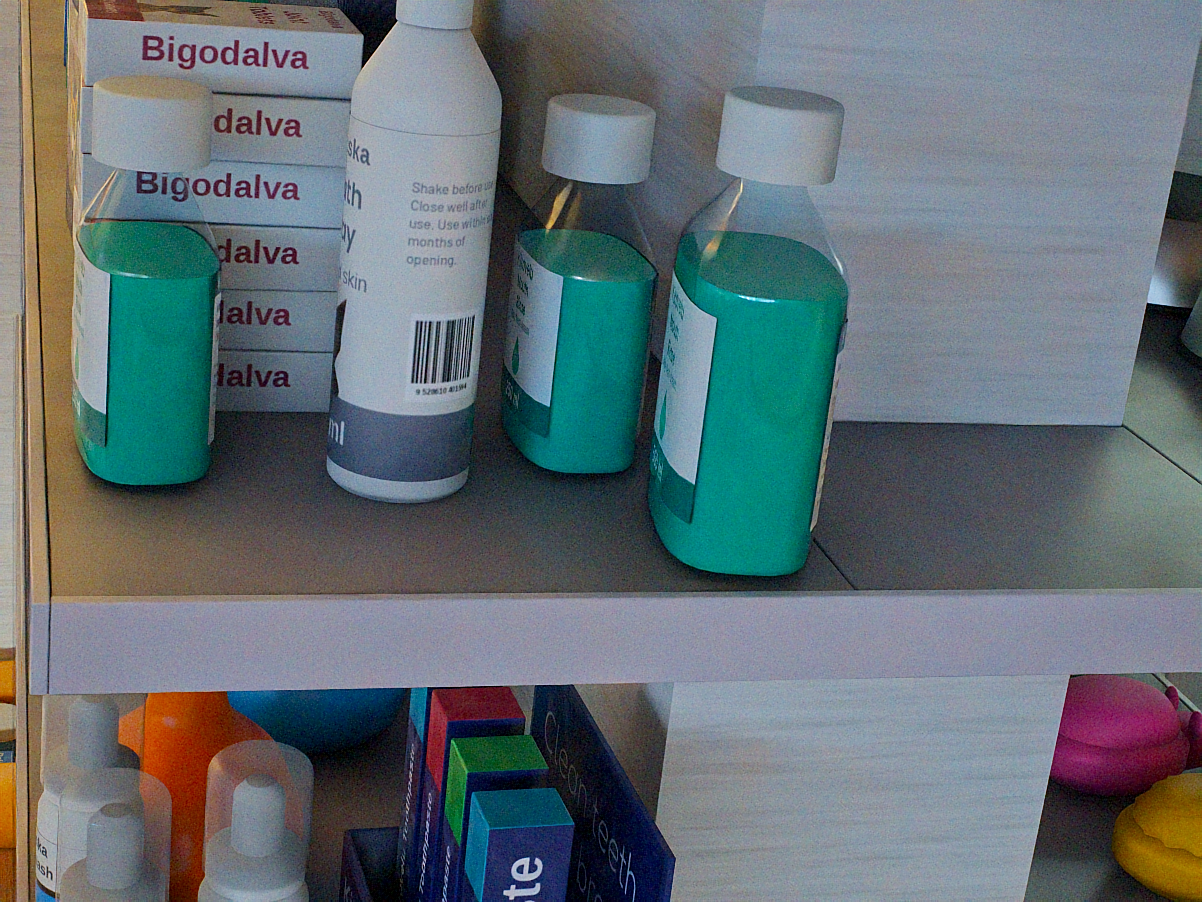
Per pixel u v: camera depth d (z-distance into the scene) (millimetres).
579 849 953
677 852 995
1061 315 942
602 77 1088
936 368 936
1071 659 782
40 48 1520
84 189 812
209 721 1042
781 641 747
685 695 965
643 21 1019
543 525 781
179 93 745
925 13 874
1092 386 960
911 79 883
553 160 806
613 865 906
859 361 925
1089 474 901
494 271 1097
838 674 758
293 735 1206
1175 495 888
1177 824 1176
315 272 846
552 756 994
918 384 936
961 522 831
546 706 1004
